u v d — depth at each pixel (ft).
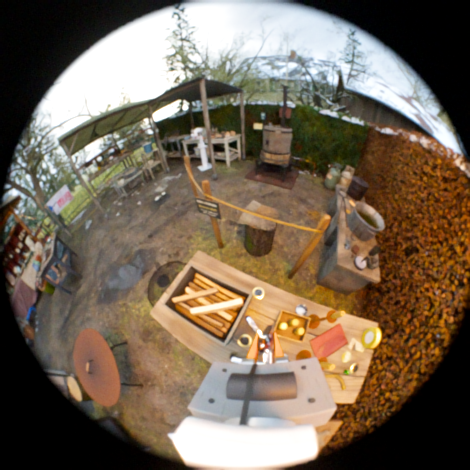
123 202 8.713
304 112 6.679
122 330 3.148
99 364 1.257
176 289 1.403
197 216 6.856
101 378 0.981
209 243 5.723
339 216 4.003
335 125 6.207
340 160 8.134
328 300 3.855
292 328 1.272
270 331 0.671
